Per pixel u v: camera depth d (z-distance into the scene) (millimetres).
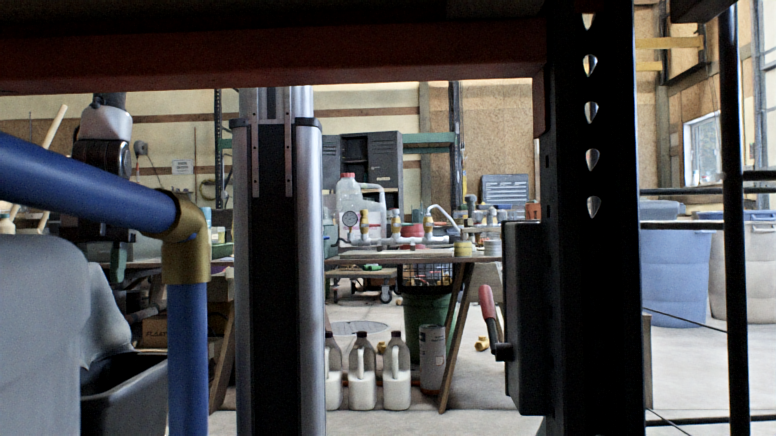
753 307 3535
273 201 942
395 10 540
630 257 491
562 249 495
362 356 2061
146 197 212
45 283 105
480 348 2955
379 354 2927
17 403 97
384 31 518
